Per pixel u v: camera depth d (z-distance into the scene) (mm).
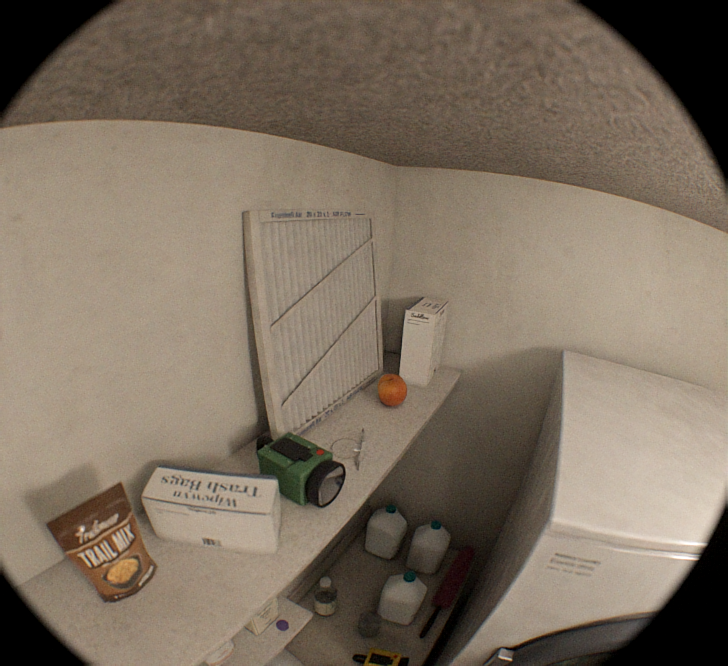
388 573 1363
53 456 407
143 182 465
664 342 840
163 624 360
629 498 377
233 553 521
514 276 1074
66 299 403
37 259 348
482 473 1317
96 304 450
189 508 487
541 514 451
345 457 795
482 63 243
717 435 466
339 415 959
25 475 359
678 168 328
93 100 277
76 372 436
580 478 438
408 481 1510
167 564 472
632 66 144
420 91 357
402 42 226
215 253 632
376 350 1148
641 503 361
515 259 1056
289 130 624
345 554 1466
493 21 161
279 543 555
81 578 386
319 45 241
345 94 393
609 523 344
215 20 175
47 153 310
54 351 398
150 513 494
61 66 165
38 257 348
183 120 469
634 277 856
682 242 725
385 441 857
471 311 1182
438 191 1119
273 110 469
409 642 1022
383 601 1094
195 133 514
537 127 411
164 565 468
